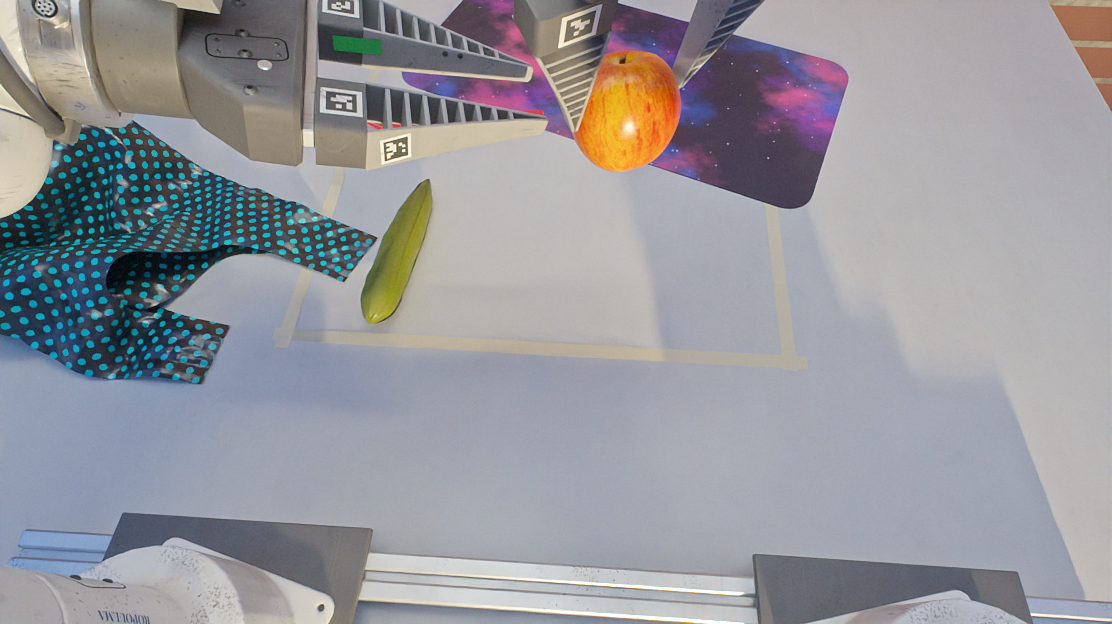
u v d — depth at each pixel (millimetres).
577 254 576
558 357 520
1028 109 681
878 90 696
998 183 624
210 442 480
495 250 578
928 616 321
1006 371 515
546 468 471
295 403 497
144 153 581
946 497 461
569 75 281
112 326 497
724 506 457
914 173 631
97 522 449
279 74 260
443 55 331
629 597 402
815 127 662
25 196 258
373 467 471
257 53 263
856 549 442
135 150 574
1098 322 540
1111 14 909
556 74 271
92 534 416
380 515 452
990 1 785
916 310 546
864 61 723
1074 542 445
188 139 651
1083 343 529
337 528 413
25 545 412
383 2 332
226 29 266
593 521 451
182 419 490
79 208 574
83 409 494
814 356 522
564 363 517
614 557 438
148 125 661
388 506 455
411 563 407
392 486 463
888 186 622
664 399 501
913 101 687
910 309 546
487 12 765
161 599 303
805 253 578
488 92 689
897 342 529
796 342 529
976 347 527
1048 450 480
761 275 564
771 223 596
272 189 615
